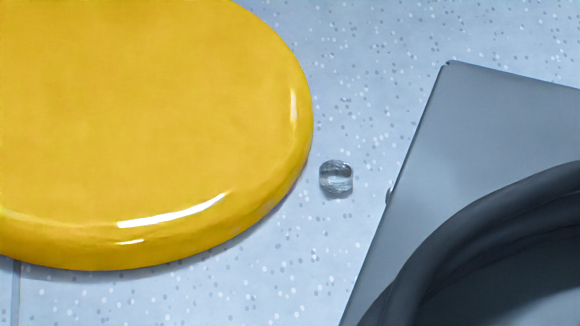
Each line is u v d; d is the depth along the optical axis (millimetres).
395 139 859
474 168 422
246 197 795
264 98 845
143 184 790
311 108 855
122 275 774
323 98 879
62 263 767
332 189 823
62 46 857
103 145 806
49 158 796
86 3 885
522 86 448
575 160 394
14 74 837
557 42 930
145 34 871
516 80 449
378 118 871
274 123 832
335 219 812
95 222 770
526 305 389
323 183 823
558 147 431
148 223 773
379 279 392
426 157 424
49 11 877
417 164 422
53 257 765
